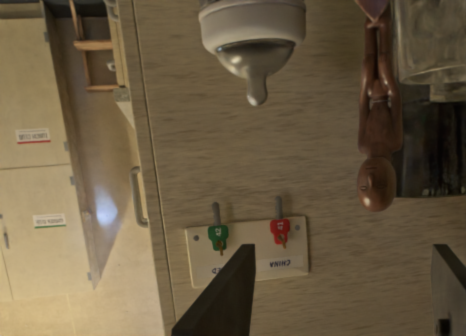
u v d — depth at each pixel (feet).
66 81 12.679
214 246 2.057
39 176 11.776
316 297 2.307
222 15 1.068
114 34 4.731
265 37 1.084
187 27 1.932
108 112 13.031
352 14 2.028
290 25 1.084
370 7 1.146
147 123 1.999
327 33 2.029
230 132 2.057
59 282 12.461
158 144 2.019
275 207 2.063
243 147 2.082
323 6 2.001
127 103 4.993
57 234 12.170
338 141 2.146
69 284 12.516
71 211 12.096
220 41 1.100
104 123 13.079
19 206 11.861
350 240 2.267
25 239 12.068
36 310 13.957
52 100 11.428
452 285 0.464
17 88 11.243
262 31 1.067
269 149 2.102
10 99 11.272
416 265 2.357
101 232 13.748
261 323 2.290
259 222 2.125
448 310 0.479
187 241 2.092
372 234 2.279
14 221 11.923
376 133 1.225
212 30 1.094
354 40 2.054
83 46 11.635
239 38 1.081
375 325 2.397
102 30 12.540
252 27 1.060
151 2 1.889
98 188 13.451
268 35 1.078
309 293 2.296
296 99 2.072
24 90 11.278
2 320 13.860
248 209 2.150
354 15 2.030
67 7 11.546
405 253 2.332
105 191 13.501
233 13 1.057
